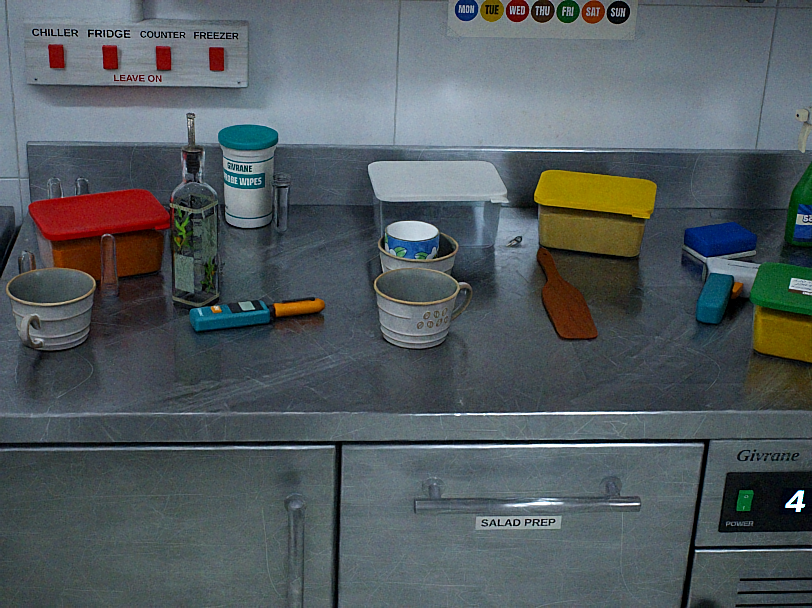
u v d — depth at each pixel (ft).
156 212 6.970
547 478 6.111
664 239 7.669
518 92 7.795
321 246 7.405
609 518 6.221
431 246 6.787
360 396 6.021
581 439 6.033
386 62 7.669
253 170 7.432
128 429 5.842
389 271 6.565
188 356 6.277
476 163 7.701
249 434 5.894
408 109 7.788
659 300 6.983
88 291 6.384
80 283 6.429
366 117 7.789
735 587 6.428
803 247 7.647
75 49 7.393
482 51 7.684
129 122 7.698
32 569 6.103
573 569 6.319
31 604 6.177
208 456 5.938
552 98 7.824
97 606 6.208
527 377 6.228
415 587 6.294
